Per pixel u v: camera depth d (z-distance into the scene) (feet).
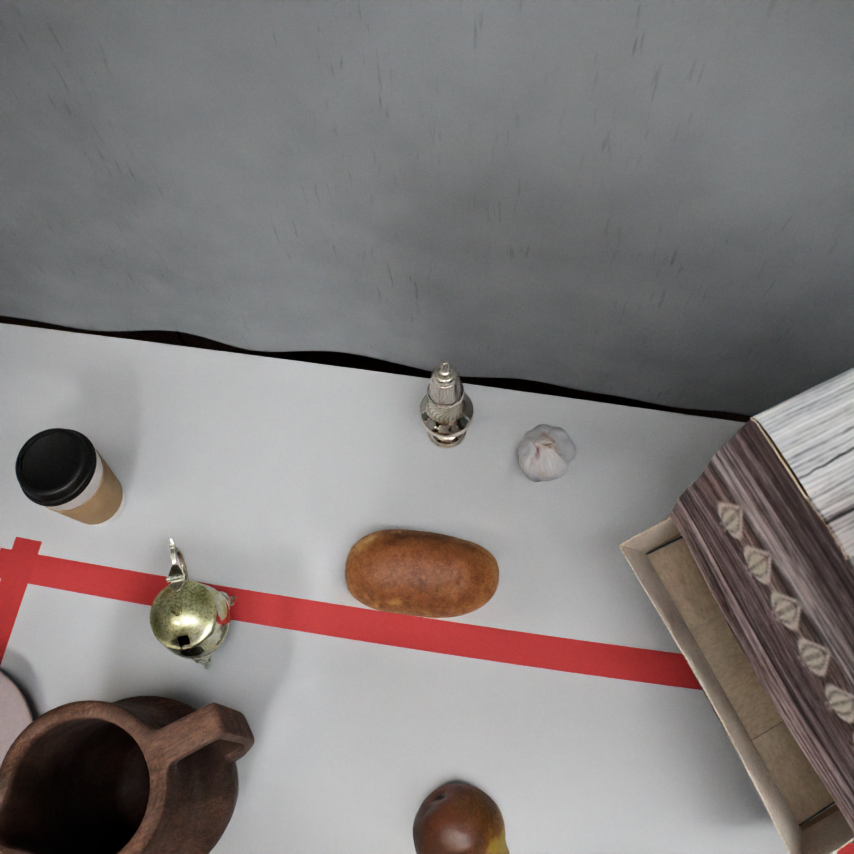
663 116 1.387
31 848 1.459
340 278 2.103
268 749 2.045
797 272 1.720
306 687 2.106
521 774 2.002
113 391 2.480
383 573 2.008
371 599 2.031
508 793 1.985
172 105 1.578
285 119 1.582
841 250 1.631
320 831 1.962
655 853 1.914
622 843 1.927
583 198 1.645
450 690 2.092
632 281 1.863
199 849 1.709
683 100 1.344
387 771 2.015
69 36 1.424
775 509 1.351
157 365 2.512
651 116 1.394
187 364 2.509
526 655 2.121
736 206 1.558
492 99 1.441
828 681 1.401
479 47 1.335
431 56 1.365
